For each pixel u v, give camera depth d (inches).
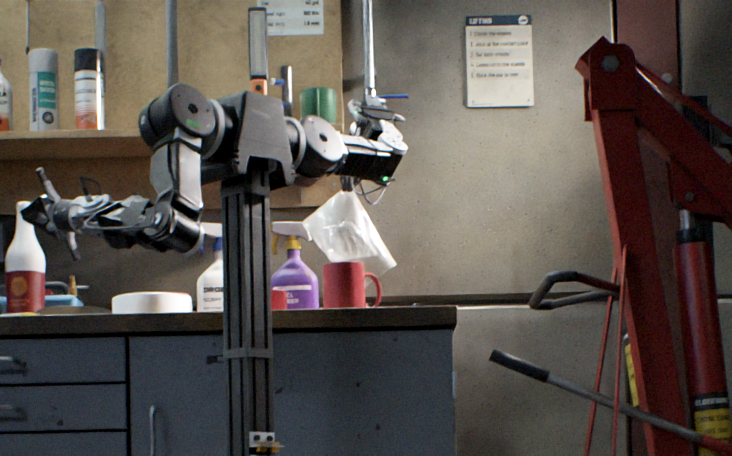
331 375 122.61
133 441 122.17
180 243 105.25
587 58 124.33
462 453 145.41
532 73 147.54
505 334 146.12
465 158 147.09
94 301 145.99
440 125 147.26
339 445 122.28
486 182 146.96
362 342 122.78
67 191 145.79
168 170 106.10
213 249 142.09
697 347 123.04
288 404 122.44
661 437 122.52
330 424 122.37
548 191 146.96
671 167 124.19
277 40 146.82
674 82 147.69
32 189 145.78
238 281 112.29
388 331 122.85
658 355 122.91
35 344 122.56
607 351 146.10
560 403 145.77
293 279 141.12
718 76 147.76
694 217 124.47
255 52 142.88
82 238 146.33
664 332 123.02
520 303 146.76
